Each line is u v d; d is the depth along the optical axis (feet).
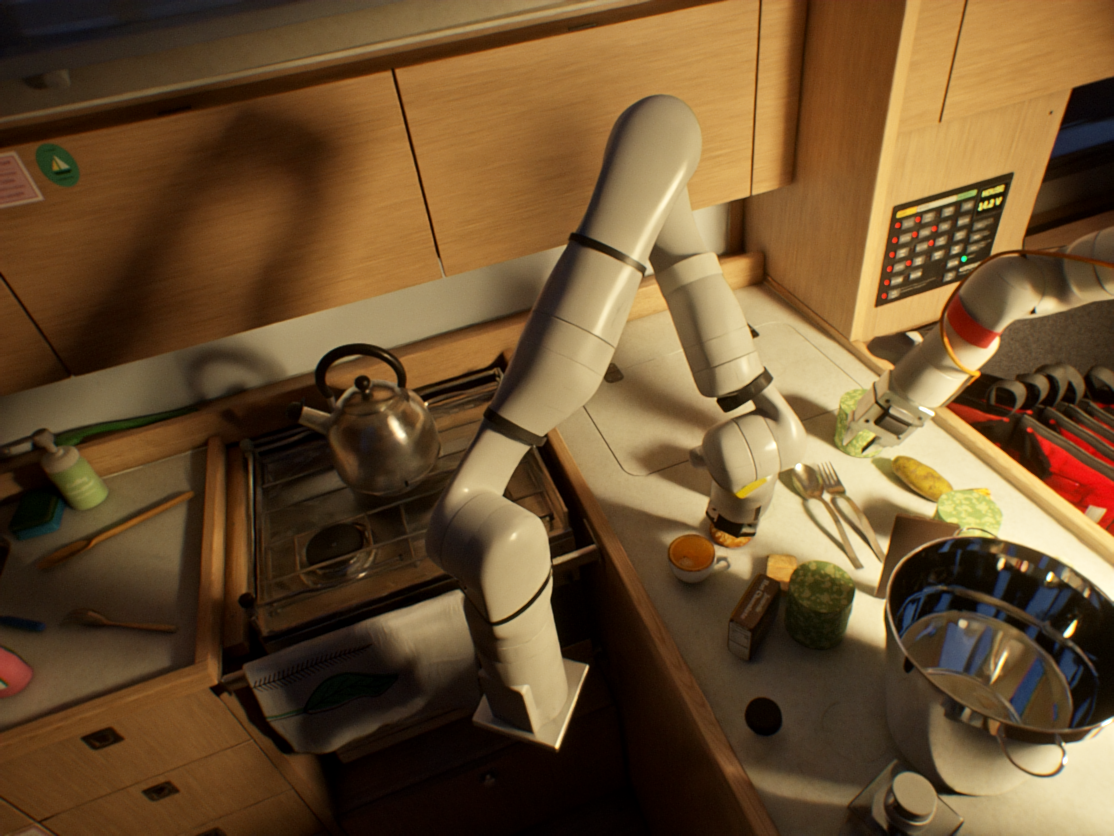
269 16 2.180
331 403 3.931
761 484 2.532
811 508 3.555
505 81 3.594
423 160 3.679
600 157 3.998
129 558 3.803
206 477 4.145
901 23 3.333
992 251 4.545
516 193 3.952
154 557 3.788
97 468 4.305
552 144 3.862
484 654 2.534
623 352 4.747
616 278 2.233
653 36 3.715
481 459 2.305
